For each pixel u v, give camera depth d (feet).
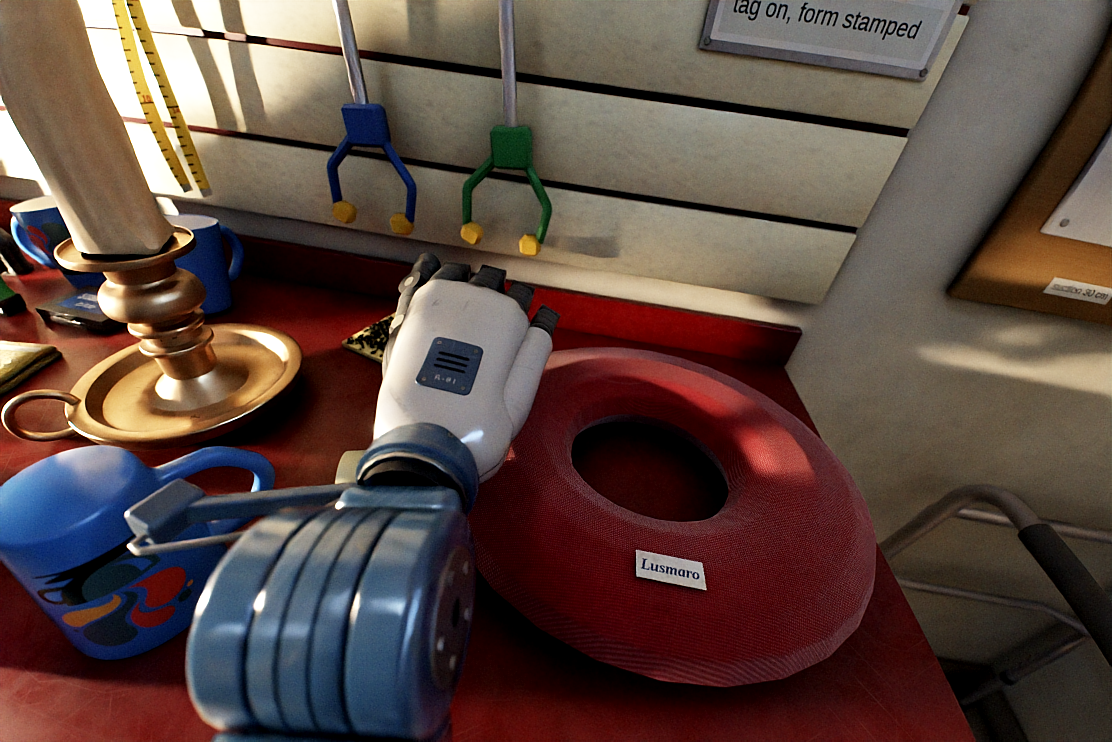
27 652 0.813
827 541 0.978
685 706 0.881
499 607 0.995
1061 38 1.245
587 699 0.871
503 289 1.289
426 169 1.690
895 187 1.559
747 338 1.949
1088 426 2.022
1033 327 1.785
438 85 1.512
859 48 1.284
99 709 0.765
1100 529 2.248
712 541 0.947
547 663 0.915
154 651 0.851
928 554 2.737
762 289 1.783
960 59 1.323
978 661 3.439
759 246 1.682
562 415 1.273
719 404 1.364
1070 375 1.885
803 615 0.856
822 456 1.211
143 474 0.792
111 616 0.772
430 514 0.534
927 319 1.832
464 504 0.726
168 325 1.201
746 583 0.870
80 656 0.826
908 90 1.336
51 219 1.646
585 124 1.518
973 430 2.132
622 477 1.354
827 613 0.874
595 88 1.478
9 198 2.113
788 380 1.922
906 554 2.768
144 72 1.621
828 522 1.019
